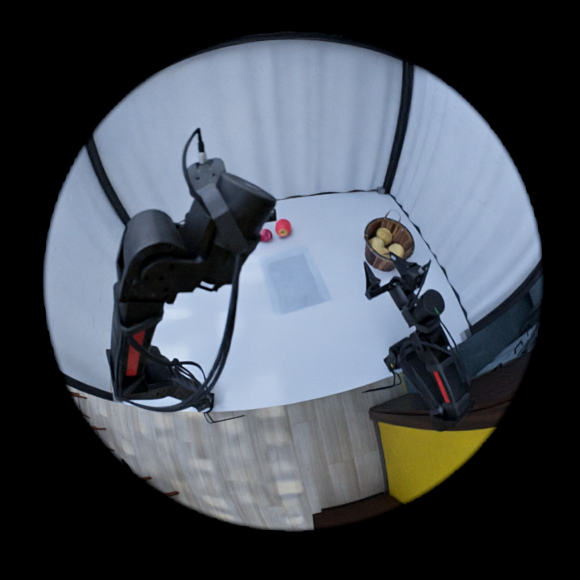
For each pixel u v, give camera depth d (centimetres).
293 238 91.9
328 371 61.8
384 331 67.7
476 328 57.4
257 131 73.7
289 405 132.7
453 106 35.8
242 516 70.6
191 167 20.4
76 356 38.7
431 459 46.4
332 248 88.2
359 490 87.4
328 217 98.9
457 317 67.7
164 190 84.7
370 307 72.9
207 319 72.6
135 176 71.6
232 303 18.0
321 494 89.0
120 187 72.2
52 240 29.9
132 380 21.3
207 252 19.3
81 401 104.2
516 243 35.1
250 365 63.6
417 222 94.3
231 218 16.5
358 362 62.7
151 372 25.8
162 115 51.8
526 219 27.0
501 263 44.7
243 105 61.0
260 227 19.3
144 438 106.1
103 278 68.4
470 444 27.5
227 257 20.2
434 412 37.6
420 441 59.7
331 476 99.0
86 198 50.9
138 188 77.6
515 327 138.7
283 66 47.7
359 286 77.8
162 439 109.8
